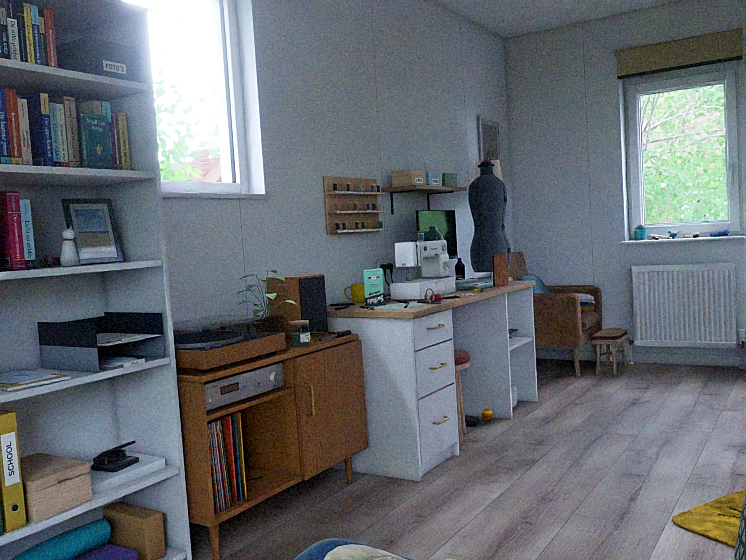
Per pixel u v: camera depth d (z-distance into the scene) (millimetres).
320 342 2920
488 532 2538
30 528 1909
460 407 3761
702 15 4932
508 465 3237
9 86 2100
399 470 3153
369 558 887
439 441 3257
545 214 5661
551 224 5642
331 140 3678
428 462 3231
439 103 4725
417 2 4492
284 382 2762
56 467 2045
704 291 4993
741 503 2614
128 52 2242
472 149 5157
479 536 2509
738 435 3456
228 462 2505
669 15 5046
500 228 4668
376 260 4026
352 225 3806
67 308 2352
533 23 5334
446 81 4819
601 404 4212
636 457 3234
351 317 3210
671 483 2891
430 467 3247
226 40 3197
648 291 5202
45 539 2270
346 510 2825
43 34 2082
